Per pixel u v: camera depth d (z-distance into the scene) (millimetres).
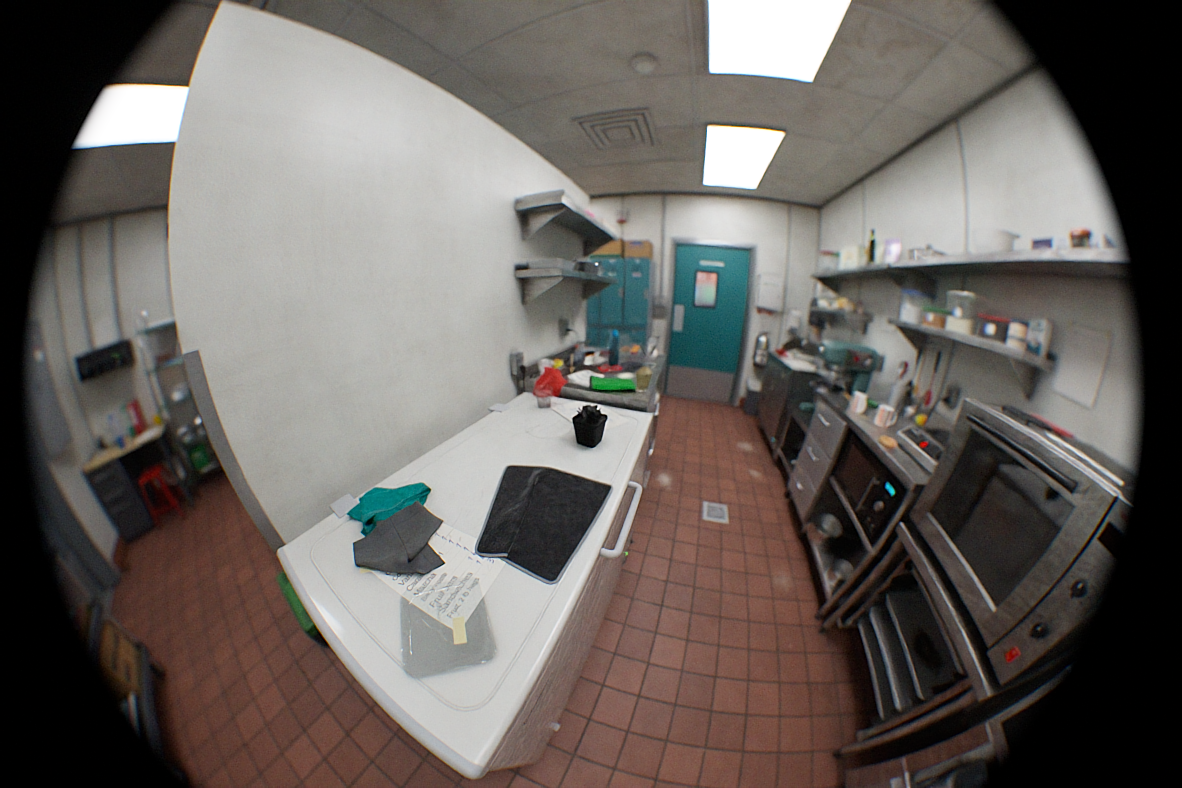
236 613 485
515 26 611
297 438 484
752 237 2689
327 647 614
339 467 606
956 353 655
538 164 1259
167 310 731
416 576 417
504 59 830
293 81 201
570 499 675
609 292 3210
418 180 676
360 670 217
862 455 882
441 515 588
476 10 478
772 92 846
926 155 545
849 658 556
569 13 554
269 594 691
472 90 1050
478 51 736
